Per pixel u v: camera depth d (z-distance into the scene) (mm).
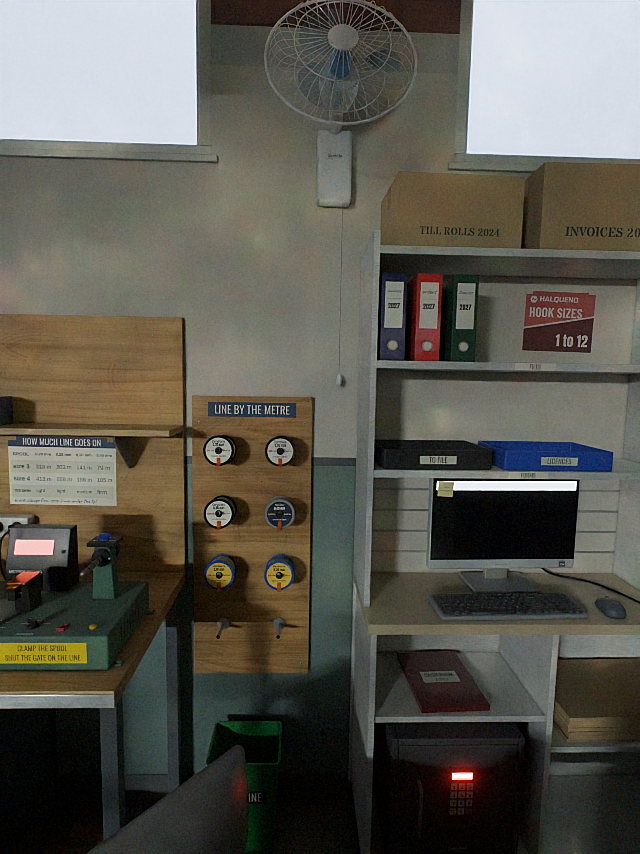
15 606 1272
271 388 1727
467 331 1461
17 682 1120
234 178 1649
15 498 1720
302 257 1683
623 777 1891
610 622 1446
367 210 1673
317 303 1701
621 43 1708
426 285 1442
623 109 1731
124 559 1756
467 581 1694
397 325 1452
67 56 1658
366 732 1495
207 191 1651
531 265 1528
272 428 1720
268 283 1689
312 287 1695
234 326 1701
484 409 1738
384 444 1724
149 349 1681
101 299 1677
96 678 1139
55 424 1651
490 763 1501
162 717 1845
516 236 1430
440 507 1635
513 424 1747
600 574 1805
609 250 1436
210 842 1007
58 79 1665
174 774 1782
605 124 1735
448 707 1497
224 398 1704
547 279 1697
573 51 1705
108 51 1660
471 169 1658
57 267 1662
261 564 1771
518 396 1737
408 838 1520
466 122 1700
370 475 1475
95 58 1661
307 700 1855
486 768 1503
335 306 1704
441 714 1488
